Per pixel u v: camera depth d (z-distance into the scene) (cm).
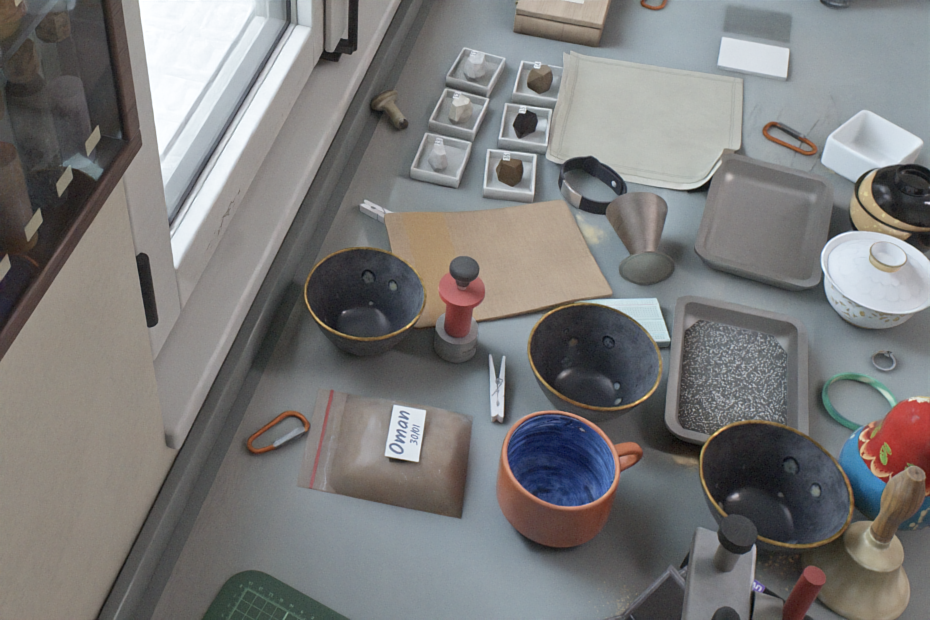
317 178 130.4
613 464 99.5
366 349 112.4
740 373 112.4
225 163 111.1
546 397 112.7
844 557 94.7
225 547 103.5
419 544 102.5
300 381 115.9
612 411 103.4
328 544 103.0
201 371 105.4
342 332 118.7
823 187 127.6
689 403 110.4
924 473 87.1
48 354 75.2
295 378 116.2
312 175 125.3
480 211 130.4
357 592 99.7
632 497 104.4
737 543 53.1
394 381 115.2
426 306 121.2
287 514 105.4
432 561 101.3
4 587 76.9
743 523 53.8
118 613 95.2
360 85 141.7
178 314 104.9
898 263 111.9
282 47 123.8
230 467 109.2
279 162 124.7
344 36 139.9
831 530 95.2
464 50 150.0
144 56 84.9
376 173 136.7
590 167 133.2
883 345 114.6
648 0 157.6
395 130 141.9
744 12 154.3
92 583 92.6
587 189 132.6
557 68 146.2
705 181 129.9
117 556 96.8
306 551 102.7
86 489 86.8
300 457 109.6
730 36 150.9
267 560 102.3
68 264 75.1
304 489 107.1
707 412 109.5
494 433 110.2
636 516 103.1
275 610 98.6
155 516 101.2
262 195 121.2
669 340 115.4
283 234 119.4
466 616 97.5
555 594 98.4
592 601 97.8
